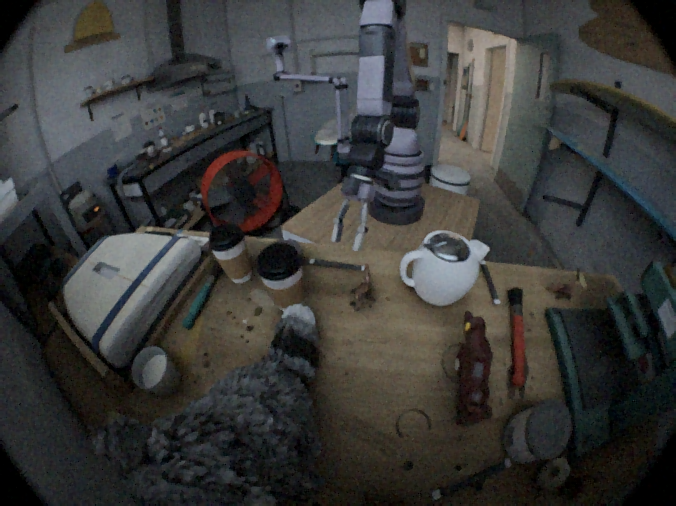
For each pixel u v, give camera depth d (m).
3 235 0.165
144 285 0.317
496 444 0.184
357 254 0.475
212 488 0.071
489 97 3.169
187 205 2.005
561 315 0.282
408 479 0.176
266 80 2.666
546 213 1.787
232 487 0.080
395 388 0.272
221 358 0.312
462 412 0.202
